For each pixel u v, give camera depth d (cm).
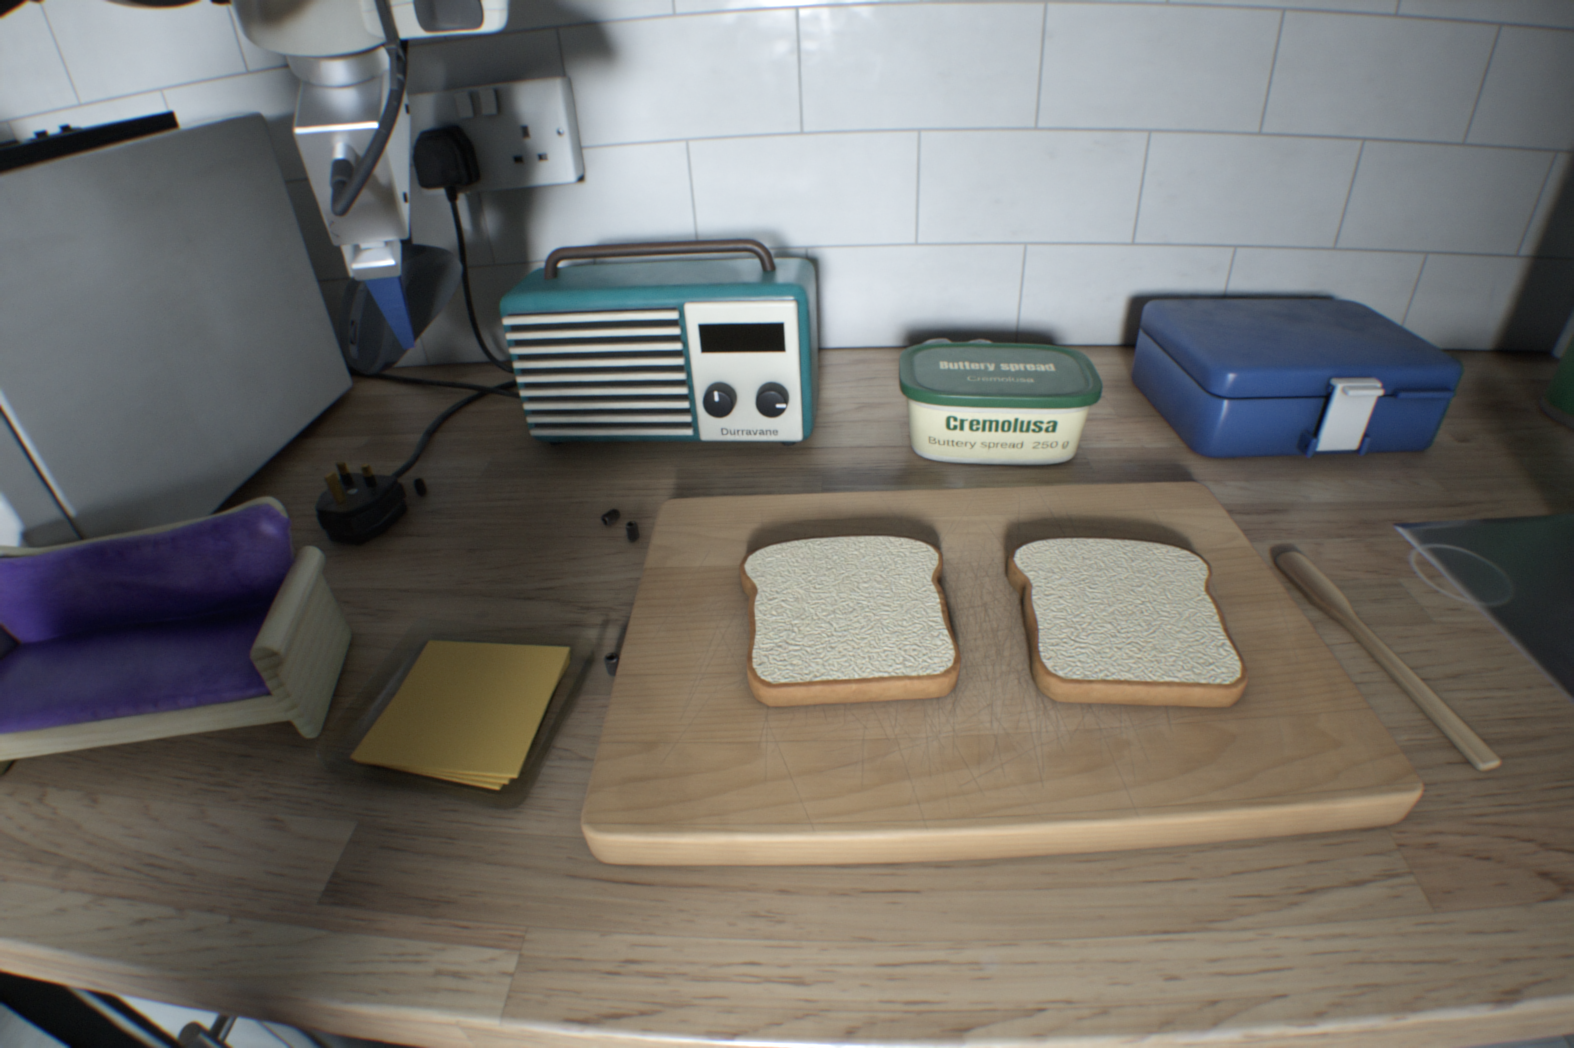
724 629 39.4
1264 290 68.3
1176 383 57.0
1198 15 55.7
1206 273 67.9
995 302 71.0
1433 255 64.9
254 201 56.7
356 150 34.3
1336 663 34.6
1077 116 61.0
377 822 32.8
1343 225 64.2
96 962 26.9
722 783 31.6
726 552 44.8
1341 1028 23.4
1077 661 34.4
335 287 72.8
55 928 27.9
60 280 40.2
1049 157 63.1
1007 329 72.4
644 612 40.8
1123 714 33.3
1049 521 45.7
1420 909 26.4
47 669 34.5
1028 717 33.6
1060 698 34.0
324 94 34.0
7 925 27.9
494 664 39.6
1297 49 56.4
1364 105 58.3
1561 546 43.8
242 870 30.6
